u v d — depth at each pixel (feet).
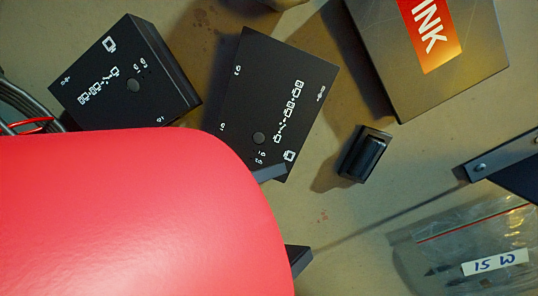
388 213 0.645
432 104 0.452
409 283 0.763
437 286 0.754
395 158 0.568
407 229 0.663
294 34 0.471
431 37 0.401
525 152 0.515
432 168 0.569
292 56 0.412
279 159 0.510
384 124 0.533
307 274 0.800
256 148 0.504
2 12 0.517
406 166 0.574
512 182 0.499
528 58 0.444
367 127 0.521
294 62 0.416
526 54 0.441
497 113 0.495
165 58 0.467
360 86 0.502
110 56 0.449
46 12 0.506
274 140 0.490
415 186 0.597
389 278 0.763
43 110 0.540
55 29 0.520
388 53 0.421
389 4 0.388
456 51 0.406
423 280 0.749
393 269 0.742
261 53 0.415
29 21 0.519
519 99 0.478
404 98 0.452
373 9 0.393
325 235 0.709
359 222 0.671
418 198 0.612
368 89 0.502
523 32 0.427
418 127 0.527
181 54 0.514
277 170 0.230
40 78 0.579
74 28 0.515
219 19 0.474
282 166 0.238
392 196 0.618
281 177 0.530
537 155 0.508
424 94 0.445
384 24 0.401
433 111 0.508
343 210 0.658
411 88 0.443
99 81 0.474
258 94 0.450
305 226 0.701
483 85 0.474
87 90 0.487
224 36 0.487
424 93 0.444
